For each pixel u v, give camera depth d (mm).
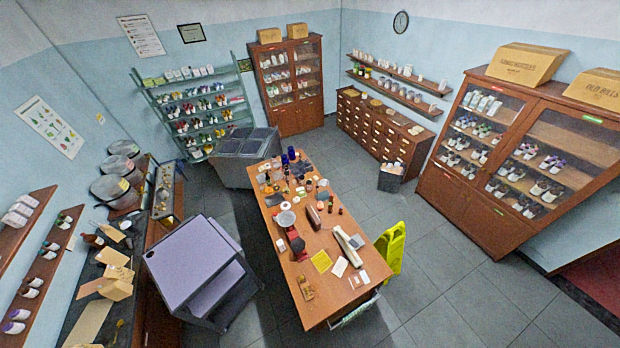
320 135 4739
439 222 2942
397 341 2016
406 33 2852
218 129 4198
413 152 3008
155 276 1601
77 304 1636
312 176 2585
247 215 3215
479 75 1917
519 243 2139
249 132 3432
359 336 2060
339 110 4556
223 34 3297
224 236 1923
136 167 2767
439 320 2118
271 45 3377
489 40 2053
